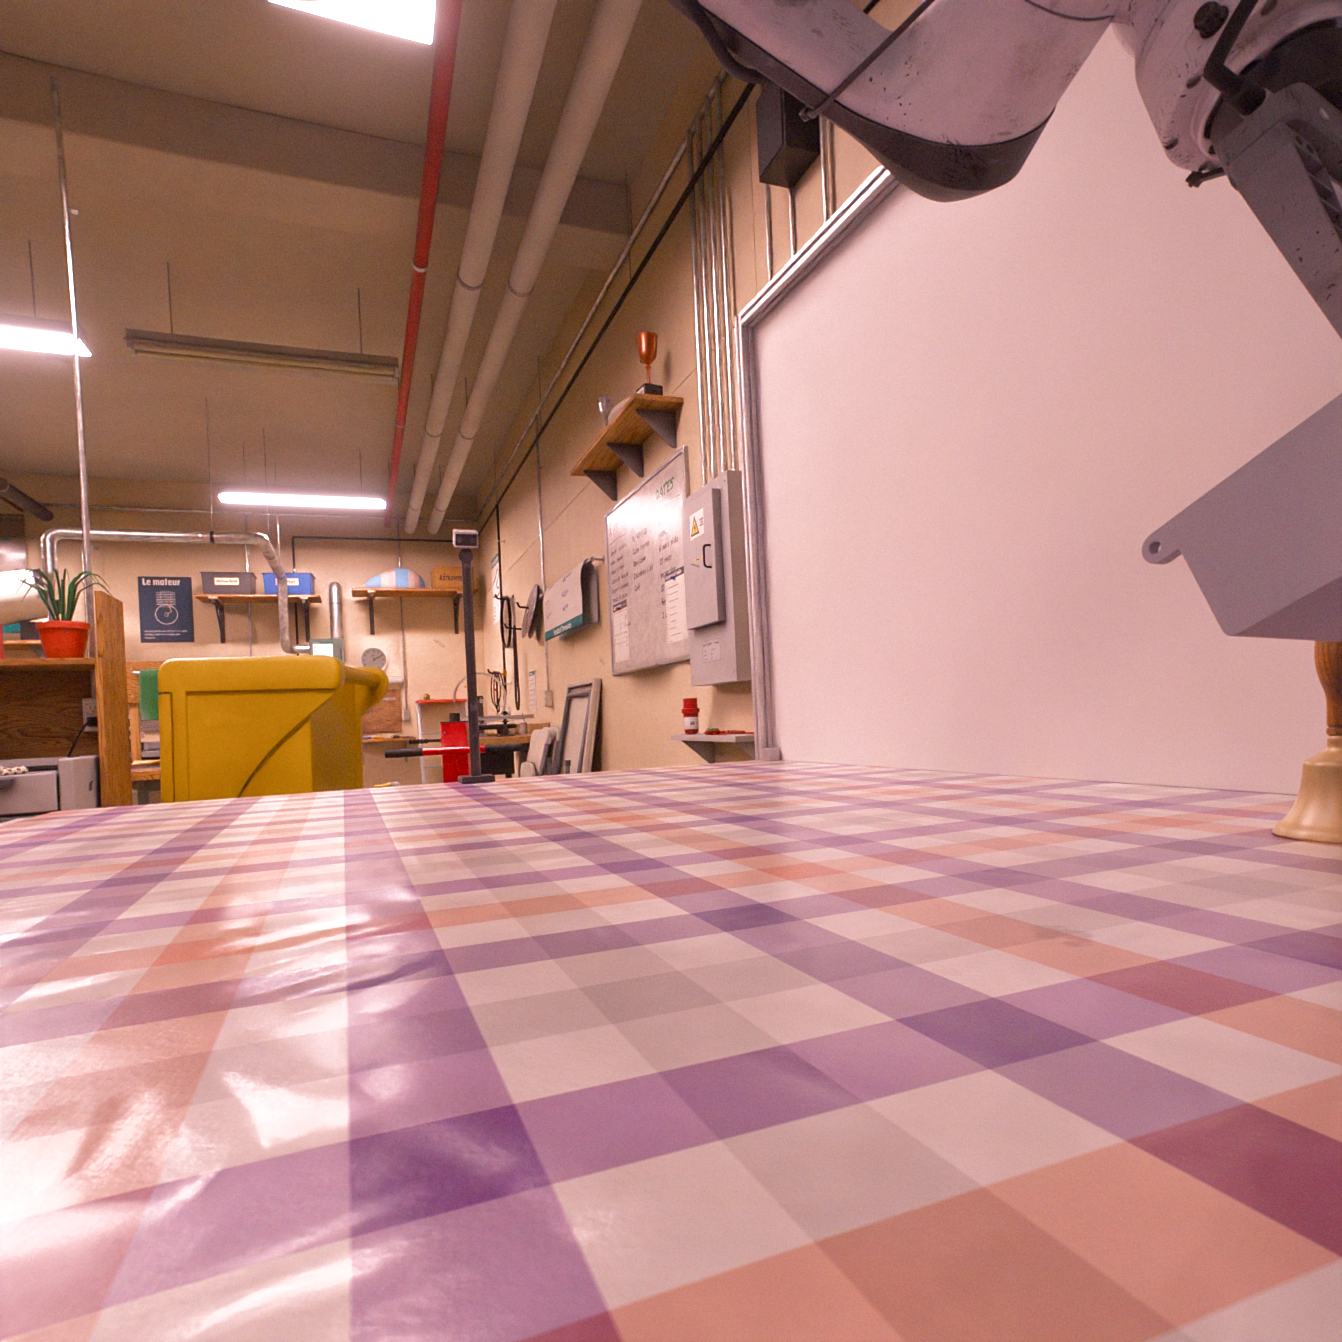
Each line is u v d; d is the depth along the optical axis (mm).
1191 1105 209
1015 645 1107
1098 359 969
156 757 7058
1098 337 968
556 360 4868
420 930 425
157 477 7084
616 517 3852
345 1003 316
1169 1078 224
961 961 333
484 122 3096
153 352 3901
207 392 5388
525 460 5628
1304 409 771
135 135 2860
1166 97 412
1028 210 1055
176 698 3129
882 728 1389
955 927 383
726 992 310
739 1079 235
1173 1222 164
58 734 2509
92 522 6999
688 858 603
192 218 3591
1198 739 877
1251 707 825
